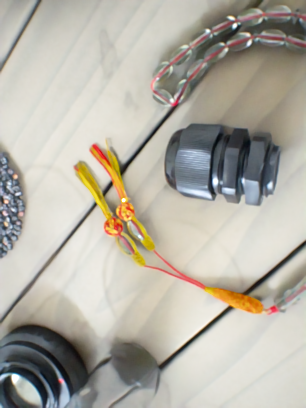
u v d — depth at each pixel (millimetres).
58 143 253
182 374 262
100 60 231
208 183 192
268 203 218
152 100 227
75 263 270
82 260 268
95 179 250
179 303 251
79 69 237
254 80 206
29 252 281
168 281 250
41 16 237
